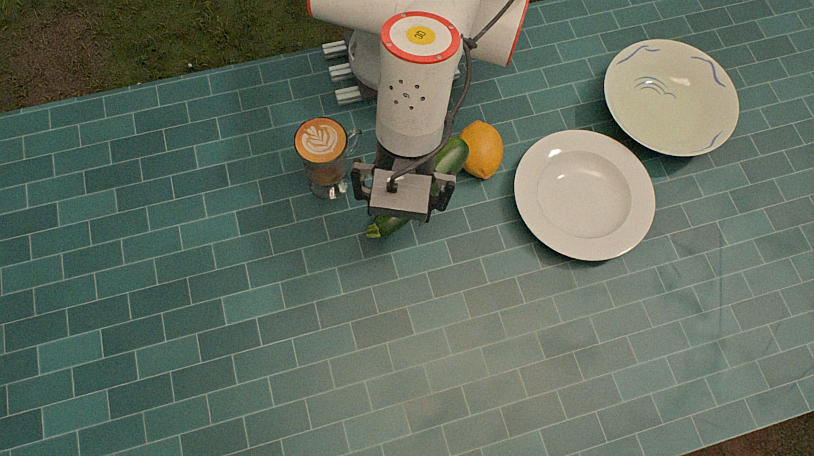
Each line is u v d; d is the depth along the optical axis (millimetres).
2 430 794
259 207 926
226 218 917
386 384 839
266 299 874
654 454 821
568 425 830
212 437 803
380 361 850
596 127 1006
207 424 809
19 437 792
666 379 859
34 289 864
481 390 842
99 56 1946
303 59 1029
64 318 851
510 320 880
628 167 943
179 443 799
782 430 1616
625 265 919
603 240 897
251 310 868
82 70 1924
